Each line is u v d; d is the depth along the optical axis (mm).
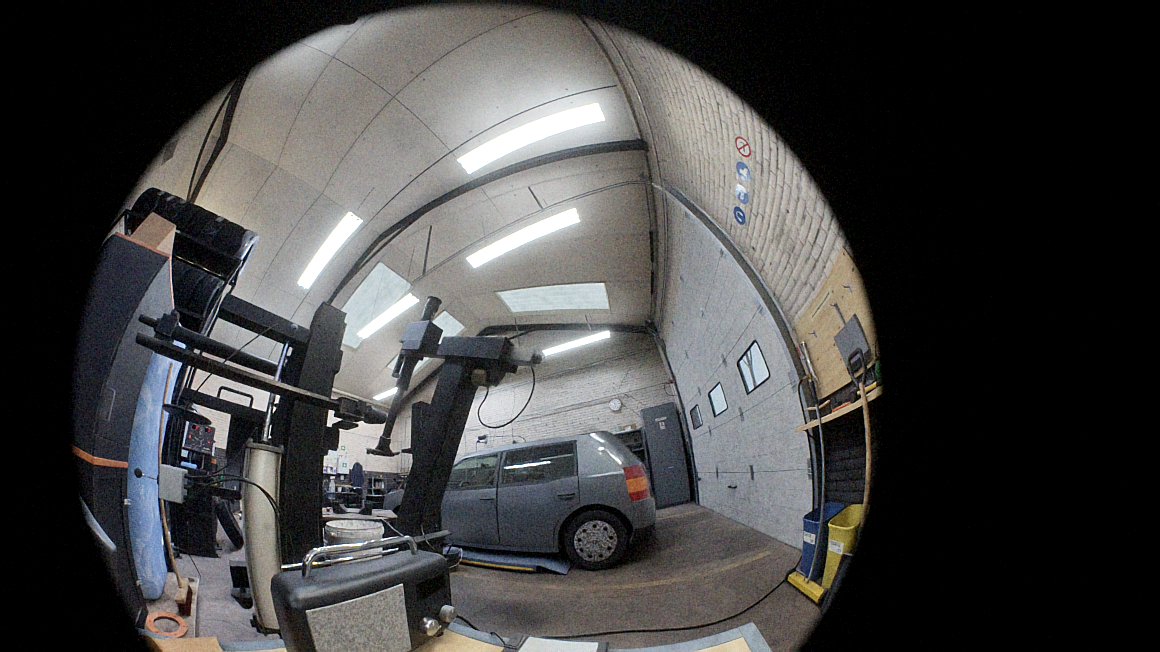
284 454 595
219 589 669
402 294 5360
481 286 5081
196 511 1054
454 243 3820
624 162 1403
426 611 249
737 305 1088
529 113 1177
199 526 1027
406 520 911
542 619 1092
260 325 565
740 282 924
